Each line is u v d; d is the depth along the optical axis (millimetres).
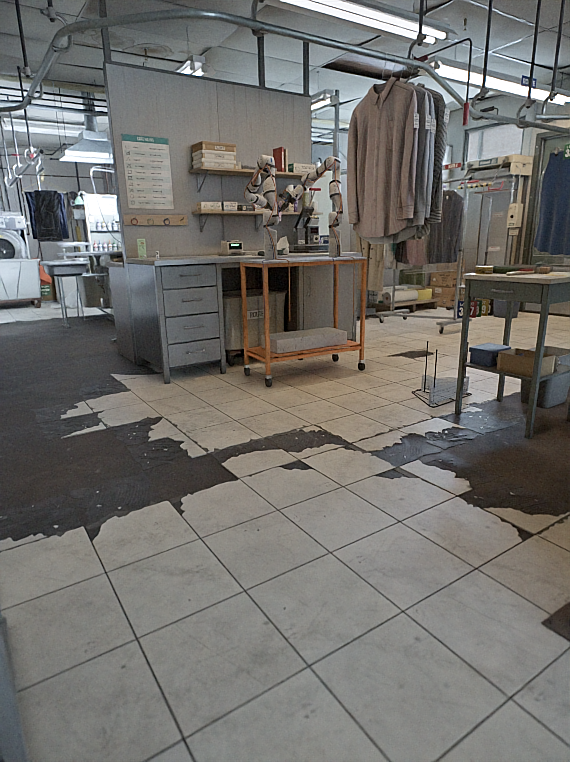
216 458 2397
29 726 1074
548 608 1382
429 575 1527
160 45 4564
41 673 1206
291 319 4299
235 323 3968
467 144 7075
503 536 1718
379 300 6837
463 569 1552
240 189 4394
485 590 1458
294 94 4472
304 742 1027
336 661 1223
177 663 1227
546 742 1017
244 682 1170
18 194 9363
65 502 2019
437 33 3709
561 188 3651
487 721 1064
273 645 1276
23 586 1515
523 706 1096
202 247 4322
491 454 2366
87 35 4307
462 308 2855
